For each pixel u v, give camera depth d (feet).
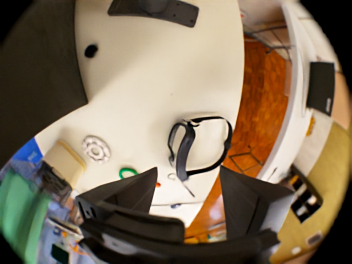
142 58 0.605
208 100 0.797
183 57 0.625
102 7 0.315
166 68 0.657
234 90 0.766
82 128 0.785
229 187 0.232
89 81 0.618
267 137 4.399
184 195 1.417
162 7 0.347
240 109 3.436
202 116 0.859
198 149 1.021
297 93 0.781
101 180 1.114
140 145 0.930
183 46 0.583
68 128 0.761
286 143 1.305
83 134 0.813
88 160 0.955
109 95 0.698
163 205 1.497
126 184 0.213
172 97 0.763
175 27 0.503
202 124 0.895
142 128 0.856
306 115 1.057
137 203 0.229
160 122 0.849
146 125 0.848
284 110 3.664
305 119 1.113
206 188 1.404
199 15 0.443
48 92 0.228
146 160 1.017
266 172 1.630
